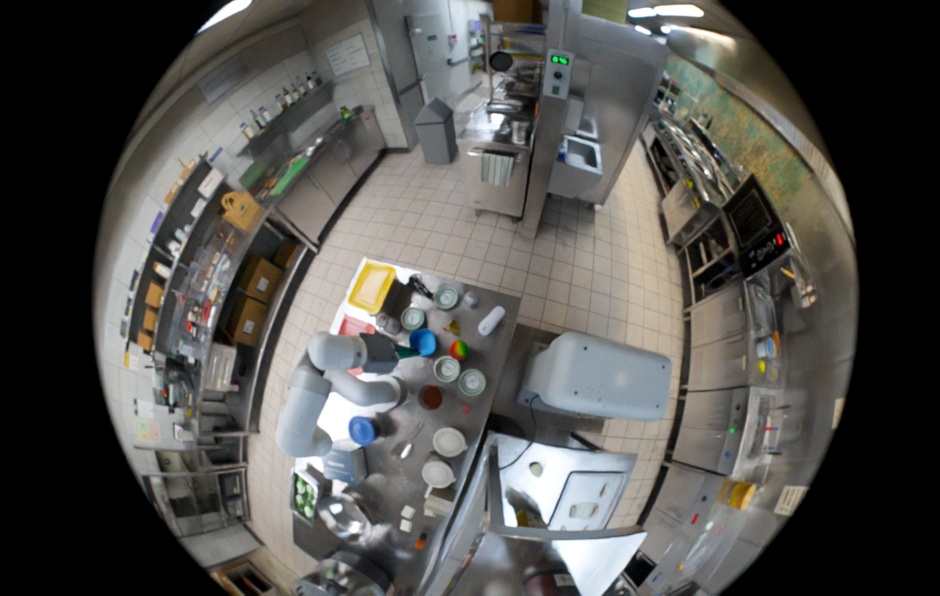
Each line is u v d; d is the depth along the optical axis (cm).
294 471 57.8
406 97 202.2
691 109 152.5
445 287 89.0
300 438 28.1
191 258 80.6
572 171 125.4
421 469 65.9
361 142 208.2
